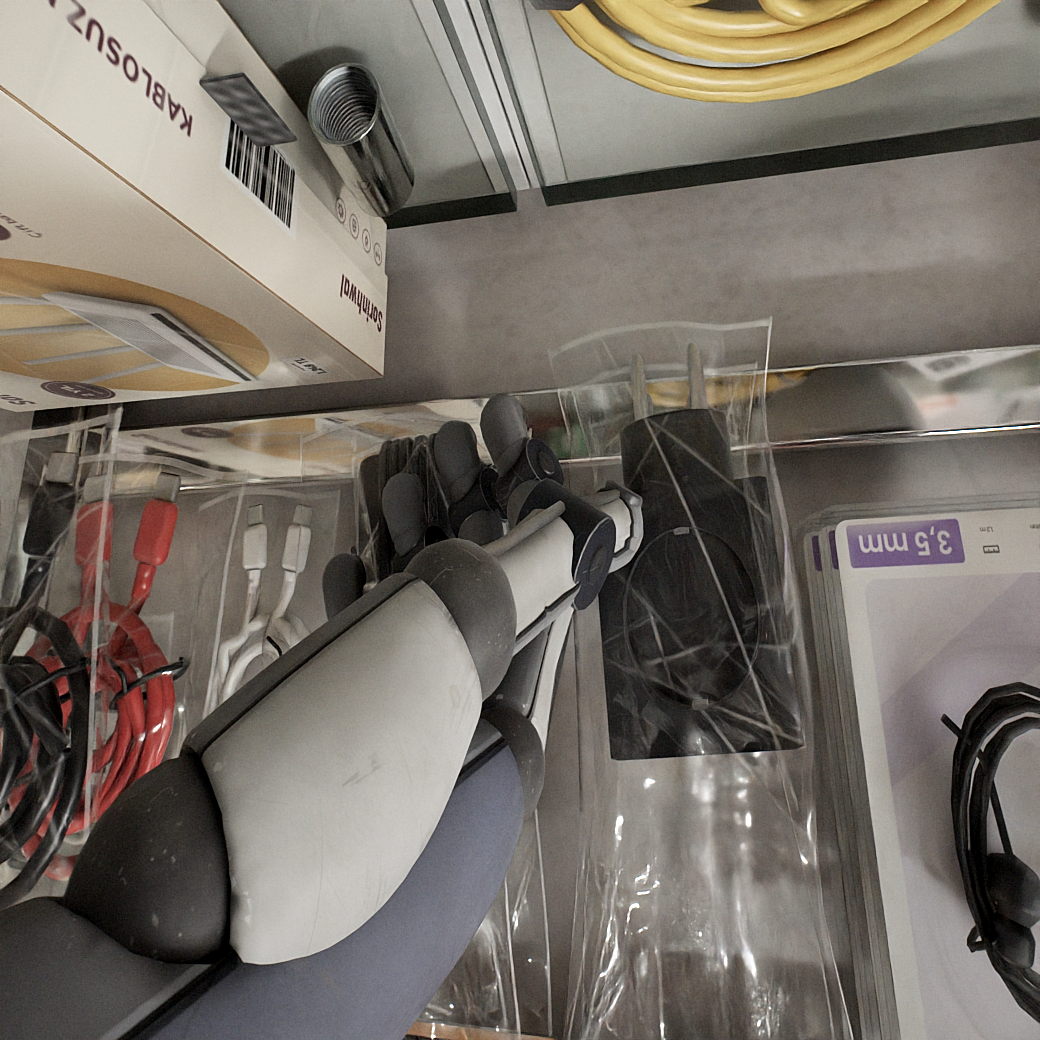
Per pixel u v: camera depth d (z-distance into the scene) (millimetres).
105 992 59
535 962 260
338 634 89
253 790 72
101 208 157
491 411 180
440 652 92
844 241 309
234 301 209
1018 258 292
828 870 249
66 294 200
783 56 181
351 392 337
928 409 263
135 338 235
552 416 292
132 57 152
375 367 281
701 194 328
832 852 251
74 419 330
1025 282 289
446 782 88
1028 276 289
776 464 290
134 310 213
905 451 281
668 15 170
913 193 308
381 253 299
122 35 150
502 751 107
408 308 343
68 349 243
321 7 208
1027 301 287
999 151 305
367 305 277
